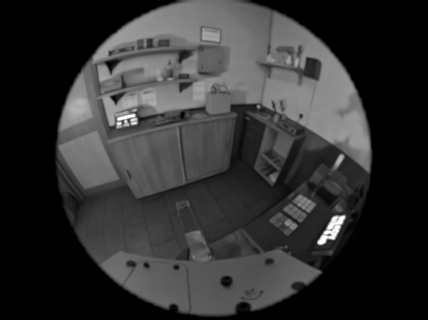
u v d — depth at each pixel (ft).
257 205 4.963
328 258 0.826
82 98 2.516
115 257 0.164
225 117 4.390
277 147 5.861
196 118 4.013
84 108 2.728
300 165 4.906
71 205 3.300
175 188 5.504
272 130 5.318
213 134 4.733
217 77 4.325
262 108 5.655
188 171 5.191
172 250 3.384
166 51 2.753
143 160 3.875
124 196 4.813
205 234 3.960
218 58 3.646
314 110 3.687
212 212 4.686
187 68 3.660
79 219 3.287
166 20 2.313
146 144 3.638
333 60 2.240
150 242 3.476
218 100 4.156
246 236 1.211
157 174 4.464
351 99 2.250
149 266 0.171
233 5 2.571
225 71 4.298
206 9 2.467
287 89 4.443
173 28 2.587
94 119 3.153
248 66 4.534
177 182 5.173
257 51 4.219
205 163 5.391
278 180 5.322
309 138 4.225
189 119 3.930
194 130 4.262
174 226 4.101
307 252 0.806
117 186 5.057
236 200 5.165
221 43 3.521
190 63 3.592
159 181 4.688
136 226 3.848
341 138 2.975
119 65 2.553
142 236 3.591
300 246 0.905
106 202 4.368
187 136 4.266
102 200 4.394
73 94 2.230
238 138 6.736
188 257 0.365
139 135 3.363
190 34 2.932
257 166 6.405
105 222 3.630
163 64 3.228
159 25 2.340
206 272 0.176
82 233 2.880
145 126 3.503
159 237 3.684
